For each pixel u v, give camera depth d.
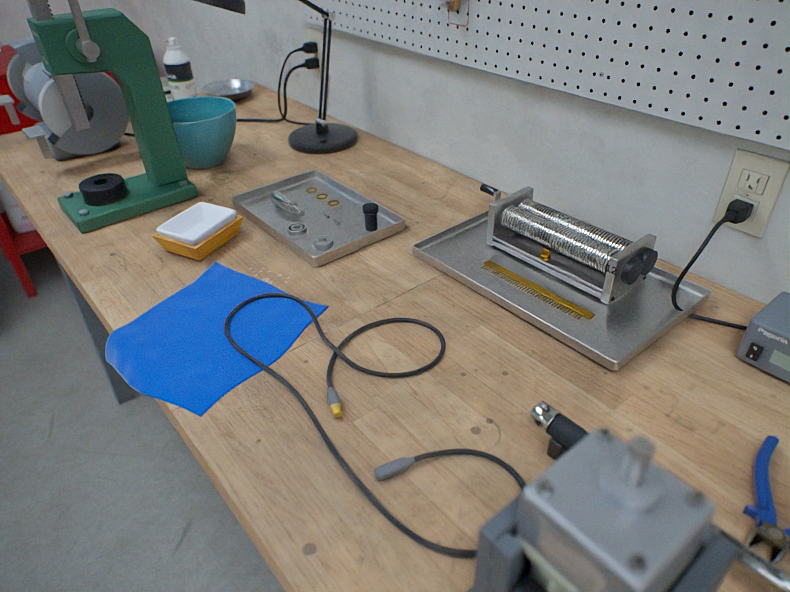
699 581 0.395
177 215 1.044
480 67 1.100
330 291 0.931
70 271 1.012
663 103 0.861
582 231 0.924
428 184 1.238
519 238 1.041
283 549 0.580
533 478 0.639
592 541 0.367
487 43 1.066
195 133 1.233
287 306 0.898
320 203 1.172
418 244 1.014
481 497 0.621
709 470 0.644
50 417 1.945
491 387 0.751
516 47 1.021
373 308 0.894
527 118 1.093
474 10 1.061
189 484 1.717
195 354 0.816
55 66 0.988
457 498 0.621
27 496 1.703
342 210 1.146
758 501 0.601
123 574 1.506
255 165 1.338
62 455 1.817
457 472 0.647
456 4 1.064
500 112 1.137
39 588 1.485
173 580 1.489
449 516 0.604
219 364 0.797
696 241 0.931
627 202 0.998
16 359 2.182
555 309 0.869
